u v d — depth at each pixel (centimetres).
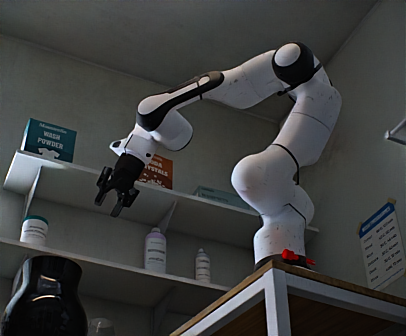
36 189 242.1
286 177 147.0
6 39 286.9
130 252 250.6
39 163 229.9
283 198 147.7
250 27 285.9
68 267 172.5
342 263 250.9
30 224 216.2
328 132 154.1
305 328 129.9
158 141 179.5
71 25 283.7
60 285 167.3
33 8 275.9
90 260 213.1
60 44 292.2
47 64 288.9
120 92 298.5
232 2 275.1
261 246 140.7
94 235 248.0
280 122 333.6
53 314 158.8
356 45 283.7
